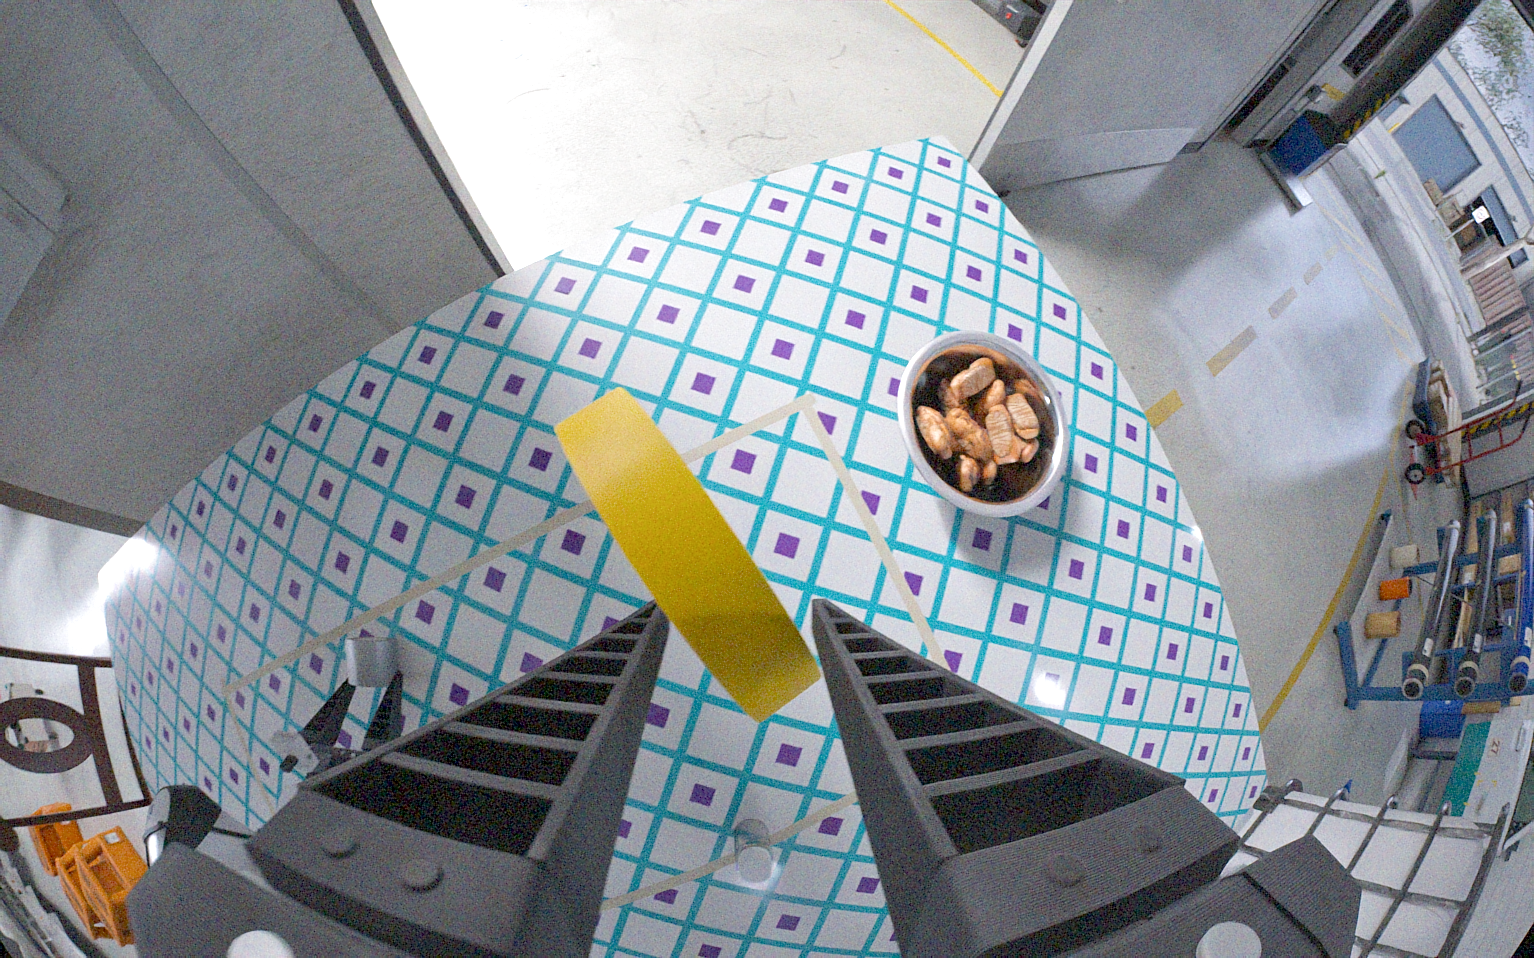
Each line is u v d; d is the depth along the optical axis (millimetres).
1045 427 522
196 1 160
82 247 240
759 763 463
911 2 2028
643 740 461
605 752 63
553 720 70
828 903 419
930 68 1820
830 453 555
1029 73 997
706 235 620
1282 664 1210
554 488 523
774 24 1833
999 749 61
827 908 417
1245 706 497
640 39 1747
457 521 504
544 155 1518
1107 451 584
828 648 108
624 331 576
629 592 501
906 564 529
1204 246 1713
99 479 532
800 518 534
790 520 533
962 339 522
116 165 221
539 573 498
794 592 513
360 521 491
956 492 476
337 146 514
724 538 109
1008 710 68
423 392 539
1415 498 1544
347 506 494
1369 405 1657
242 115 350
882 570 525
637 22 1792
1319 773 1067
